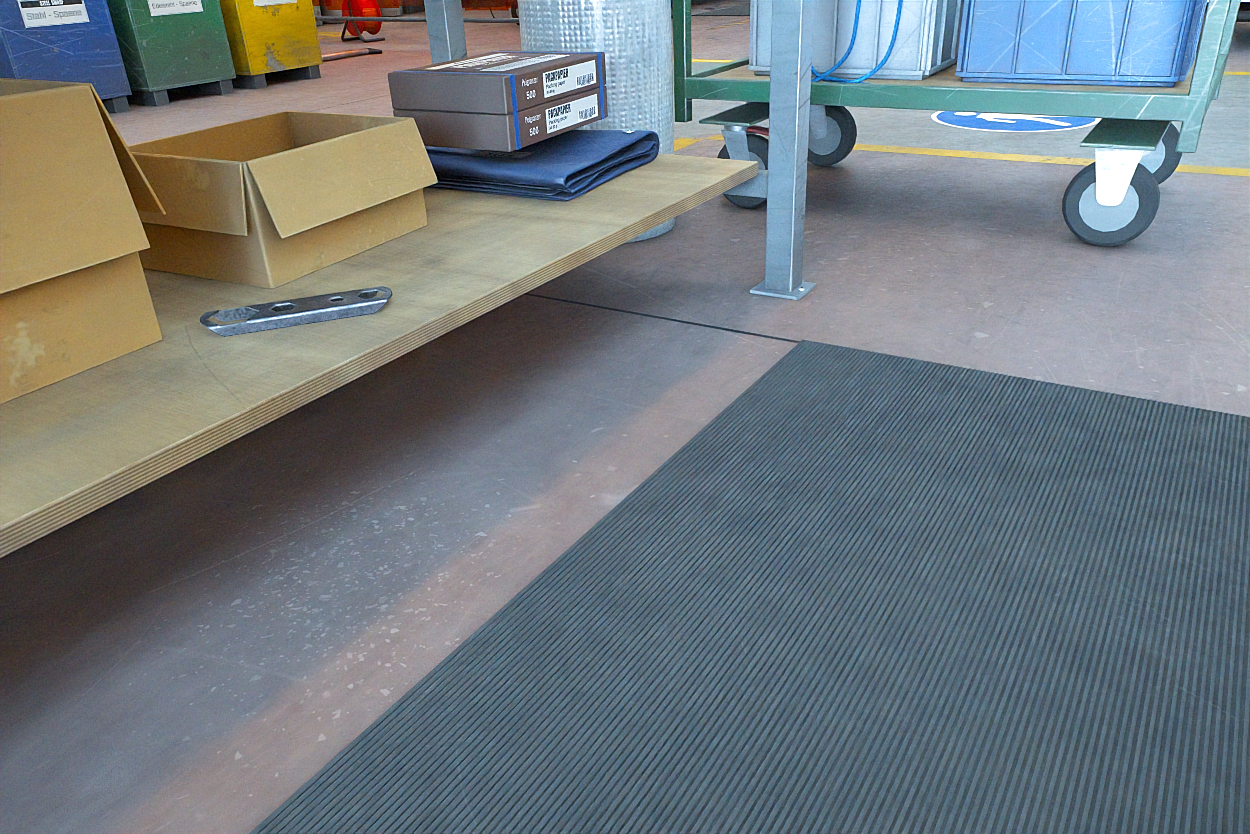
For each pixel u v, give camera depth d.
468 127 1.399
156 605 0.927
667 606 0.885
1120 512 0.994
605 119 1.830
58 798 0.721
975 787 0.688
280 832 0.676
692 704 0.772
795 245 1.600
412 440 1.213
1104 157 1.726
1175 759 0.703
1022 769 0.700
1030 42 1.812
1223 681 0.773
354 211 1.123
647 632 0.852
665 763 0.718
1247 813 0.660
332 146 1.107
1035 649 0.813
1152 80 1.733
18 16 3.436
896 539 0.966
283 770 0.735
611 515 1.026
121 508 1.093
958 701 0.762
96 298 0.878
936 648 0.819
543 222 1.280
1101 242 1.791
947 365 1.335
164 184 1.068
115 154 0.856
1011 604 0.867
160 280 1.117
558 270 1.139
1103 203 1.757
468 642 0.851
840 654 0.817
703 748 0.730
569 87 1.491
